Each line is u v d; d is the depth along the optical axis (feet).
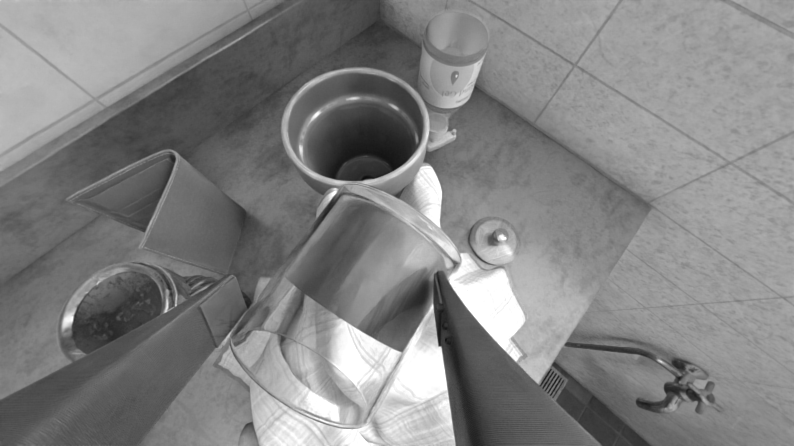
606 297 1.979
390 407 0.678
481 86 1.443
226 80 1.165
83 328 0.618
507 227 1.173
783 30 0.693
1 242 0.950
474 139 1.342
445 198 1.232
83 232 1.115
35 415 0.193
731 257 1.179
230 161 1.248
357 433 0.690
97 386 0.222
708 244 1.208
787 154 0.844
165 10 0.917
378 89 0.966
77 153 0.948
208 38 1.063
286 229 1.155
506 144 1.340
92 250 1.093
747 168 0.935
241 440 0.843
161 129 1.101
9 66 0.752
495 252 1.134
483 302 0.766
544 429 0.172
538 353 1.039
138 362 0.253
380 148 1.187
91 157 0.986
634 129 1.091
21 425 0.186
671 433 2.833
